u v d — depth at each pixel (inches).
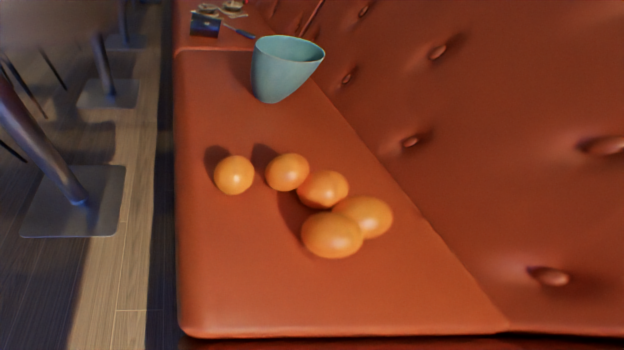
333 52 23.02
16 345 23.78
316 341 11.00
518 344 10.76
